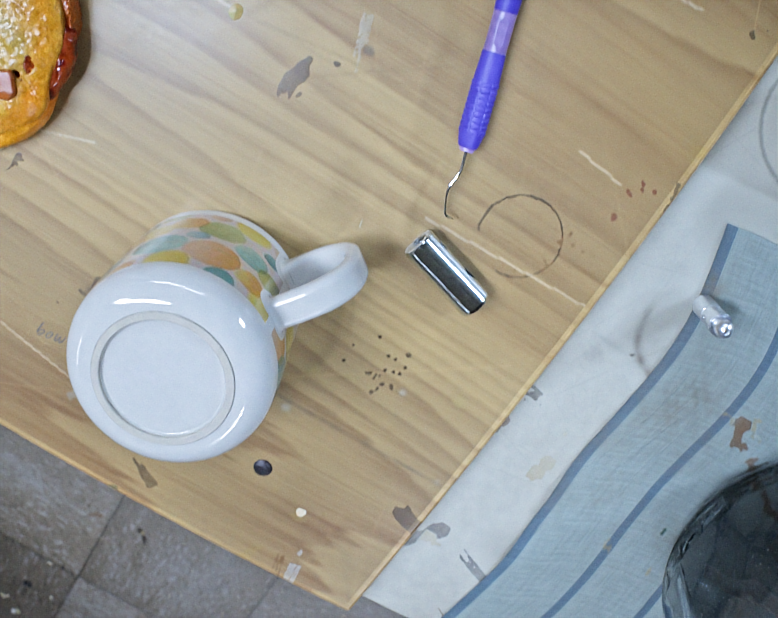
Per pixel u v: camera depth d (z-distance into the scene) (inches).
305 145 14.32
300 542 17.36
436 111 14.05
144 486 16.97
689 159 14.20
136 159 14.48
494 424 16.20
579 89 13.84
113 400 12.41
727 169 15.02
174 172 14.55
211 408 12.40
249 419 12.49
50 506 55.25
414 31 13.57
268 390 12.46
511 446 17.27
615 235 14.75
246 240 13.91
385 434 16.34
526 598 18.69
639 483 17.49
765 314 16.01
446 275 14.44
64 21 13.05
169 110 14.15
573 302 15.24
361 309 15.40
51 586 57.95
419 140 14.24
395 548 17.35
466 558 18.36
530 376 15.80
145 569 56.92
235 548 17.47
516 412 16.98
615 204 14.54
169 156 14.45
